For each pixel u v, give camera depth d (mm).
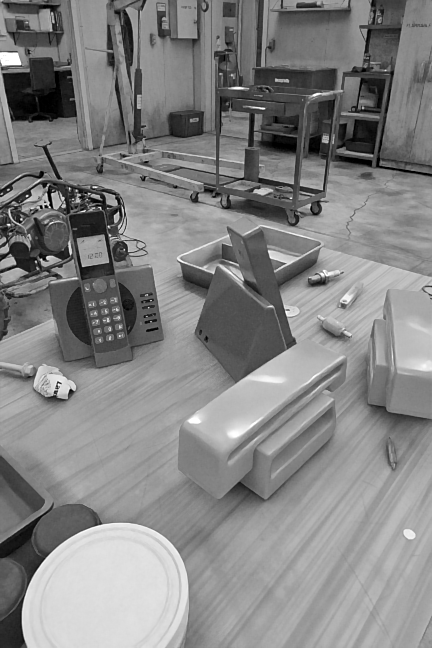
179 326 722
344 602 370
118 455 499
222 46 9268
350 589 379
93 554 321
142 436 523
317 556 403
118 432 528
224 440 395
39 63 7254
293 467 468
